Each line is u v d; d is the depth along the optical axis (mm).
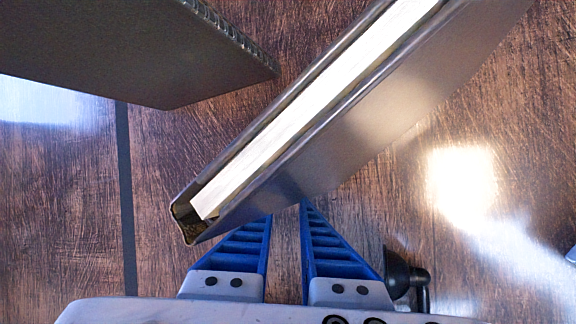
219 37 239
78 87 285
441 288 289
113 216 438
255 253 136
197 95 363
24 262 505
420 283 266
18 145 515
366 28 88
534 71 267
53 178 483
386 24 86
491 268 276
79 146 464
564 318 257
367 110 107
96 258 448
